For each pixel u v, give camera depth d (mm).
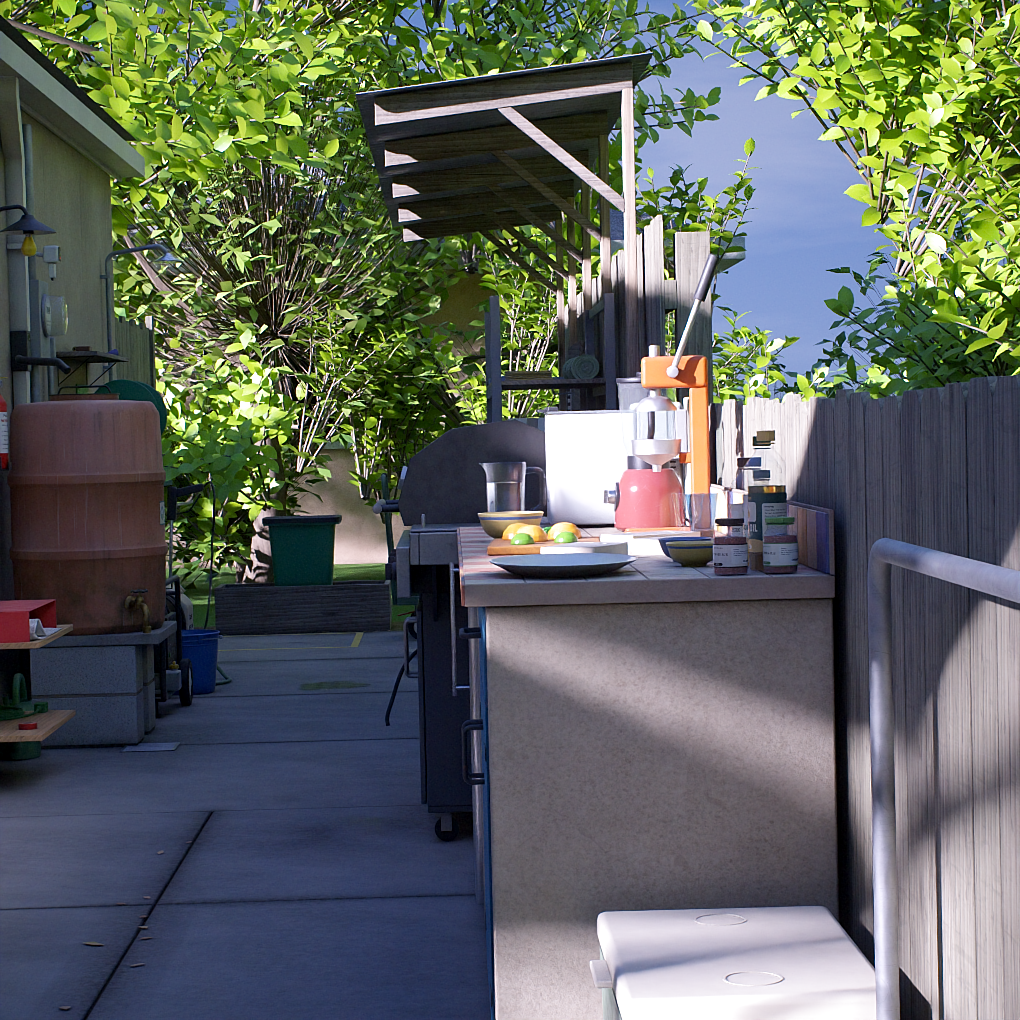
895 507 3466
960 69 13137
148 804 7373
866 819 3773
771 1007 3259
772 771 3924
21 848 6643
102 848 6609
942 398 3135
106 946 5345
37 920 5652
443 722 6538
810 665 3919
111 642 8720
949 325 9857
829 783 3927
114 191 15138
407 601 12759
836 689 4037
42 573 8724
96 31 14007
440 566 6525
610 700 3913
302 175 14564
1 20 8815
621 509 5562
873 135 14276
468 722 4365
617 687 3912
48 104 9642
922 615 3288
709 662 3915
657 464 5203
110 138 11171
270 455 14580
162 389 14387
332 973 5021
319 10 15569
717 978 3367
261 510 15843
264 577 15917
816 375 14834
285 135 14497
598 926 3807
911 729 3389
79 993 4903
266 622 13456
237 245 15325
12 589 9161
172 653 9938
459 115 8441
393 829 6800
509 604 3883
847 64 13268
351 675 11082
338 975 5001
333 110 15681
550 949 3925
